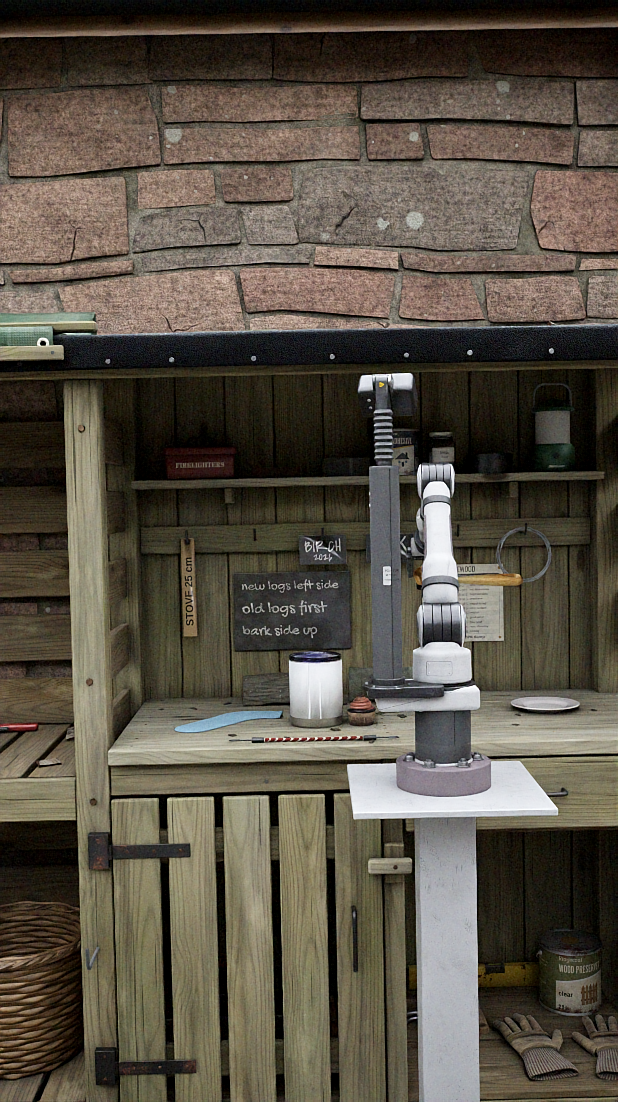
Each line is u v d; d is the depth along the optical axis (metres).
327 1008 2.315
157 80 2.844
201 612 2.871
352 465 2.747
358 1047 2.320
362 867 2.301
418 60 2.842
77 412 2.266
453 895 1.972
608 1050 2.472
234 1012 2.313
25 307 2.870
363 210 2.862
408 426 2.854
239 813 2.292
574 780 2.297
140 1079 2.318
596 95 2.849
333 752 2.287
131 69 2.837
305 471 2.856
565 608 2.882
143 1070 2.314
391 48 2.841
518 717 2.534
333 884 2.912
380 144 2.854
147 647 2.874
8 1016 2.438
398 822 2.316
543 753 2.293
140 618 2.823
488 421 2.856
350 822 2.296
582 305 2.878
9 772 2.367
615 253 2.884
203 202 2.863
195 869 2.297
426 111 2.844
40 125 2.836
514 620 2.882
